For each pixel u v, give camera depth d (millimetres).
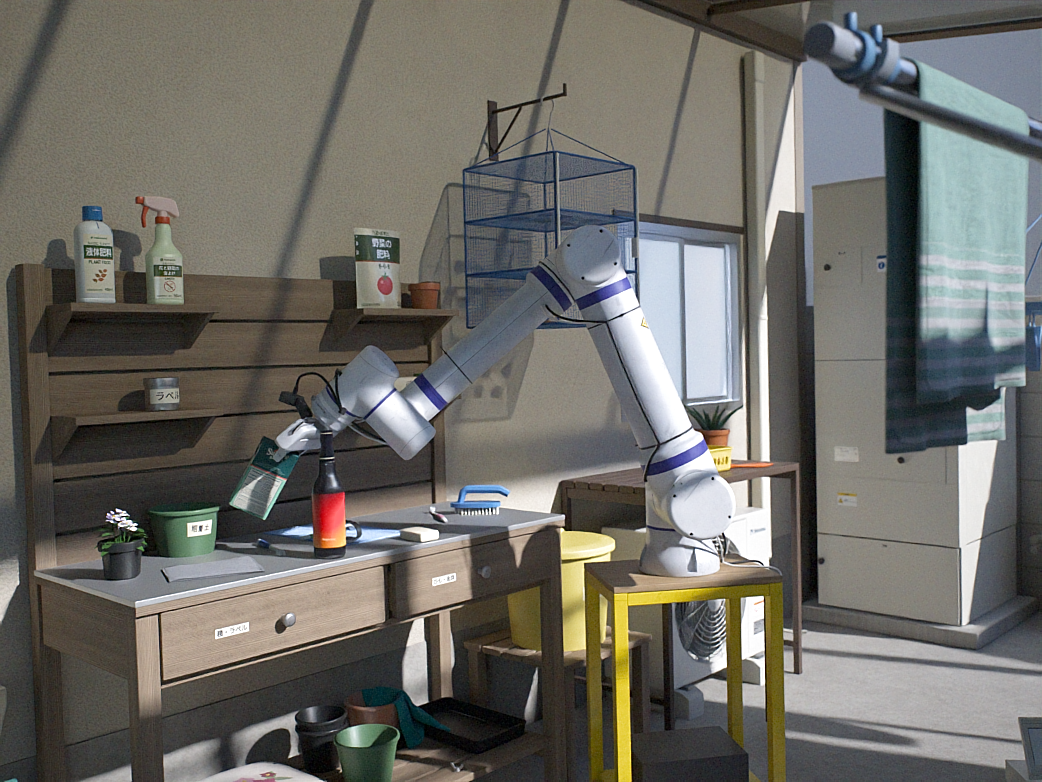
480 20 3255
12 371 2230
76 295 2231
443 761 2636
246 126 2645
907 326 1121
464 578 2512
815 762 3057
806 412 4814
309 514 2749
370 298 2778
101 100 2369
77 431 2296
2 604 2218
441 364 2438
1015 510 4676
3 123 2213
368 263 2775
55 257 2295
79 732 2341
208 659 2010
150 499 2422
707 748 2542
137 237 2434
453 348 2452
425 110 3089
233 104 2618
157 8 2467
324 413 2288
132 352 2388
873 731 3290
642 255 3910
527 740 2764
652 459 2314
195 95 2541
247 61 2646
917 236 1075
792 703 3566
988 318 1191
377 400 2276
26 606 2254
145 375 2411
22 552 2248
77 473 2296
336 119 2851
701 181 4172
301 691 2772
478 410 3259
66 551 2279
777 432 4630
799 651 3874
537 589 3044
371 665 2945
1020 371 1276
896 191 1105
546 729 2790
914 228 1128
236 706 2628
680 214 4065
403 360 2984
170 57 2492
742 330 4408
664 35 3979
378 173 2960
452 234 3173
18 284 2214
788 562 4698
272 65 2701
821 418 4578
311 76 2790
